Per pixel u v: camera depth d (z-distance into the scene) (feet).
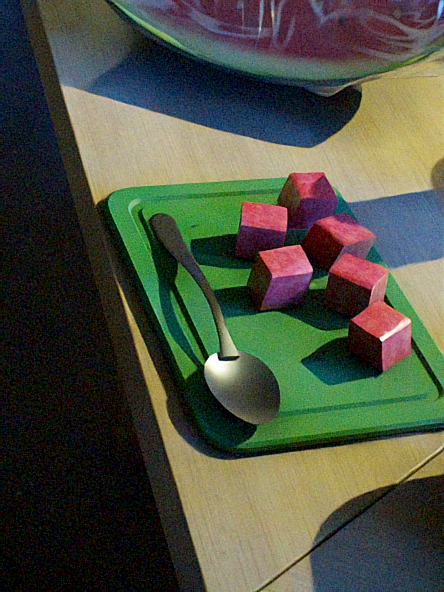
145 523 5.911
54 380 6.460
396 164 3.605
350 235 3.160
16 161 7.672
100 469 6.097
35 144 7.819
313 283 3.146
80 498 5.955
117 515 5.919
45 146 7.820
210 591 2.490
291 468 2.747
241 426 2.774
